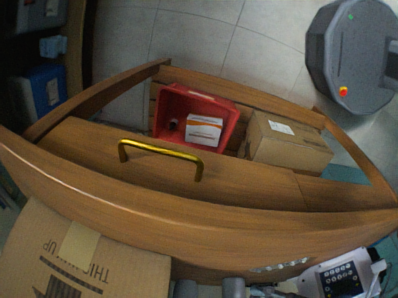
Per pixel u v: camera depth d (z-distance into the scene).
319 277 0.249
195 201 0.125
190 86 0.628
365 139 1.068
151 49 0.653
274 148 0.568
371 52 0.461
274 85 0.813
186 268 0.210
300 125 0.749
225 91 0.666
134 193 0.109
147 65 0.493
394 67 0.425
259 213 0.136
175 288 0.289
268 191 0.213
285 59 0.730
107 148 0.170
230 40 0.669
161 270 0.139
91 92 0.244
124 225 0.112
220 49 0.692
